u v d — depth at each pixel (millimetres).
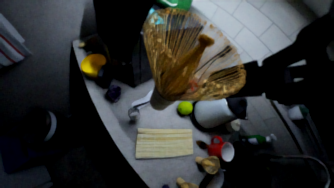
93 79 378
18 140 415
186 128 419
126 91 408
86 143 872
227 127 439
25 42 233
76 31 403
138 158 301
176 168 330
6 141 315
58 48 387
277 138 382
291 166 349
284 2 166
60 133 570
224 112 289
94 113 1046
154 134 359
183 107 393
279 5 181
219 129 469
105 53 459
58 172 622
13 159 310
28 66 303
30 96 398
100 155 875
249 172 505
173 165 333
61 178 609
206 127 399
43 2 198
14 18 148
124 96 395
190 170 340
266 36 260
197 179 330
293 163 336
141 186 698
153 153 326
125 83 423
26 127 365
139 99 398
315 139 271
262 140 407
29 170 397
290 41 208
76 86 689
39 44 292
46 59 368
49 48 346
